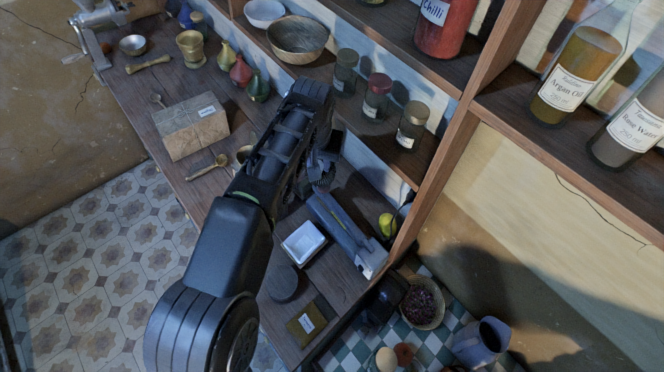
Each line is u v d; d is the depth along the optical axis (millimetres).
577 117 519
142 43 1490
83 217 1891
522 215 746
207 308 282
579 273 701
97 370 1469
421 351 997
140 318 1611
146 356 276
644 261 587
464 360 958
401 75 821
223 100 1352
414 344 1007
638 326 653
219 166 1140
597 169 454
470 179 817
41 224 1842
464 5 498
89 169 1910
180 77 1411
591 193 442
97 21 1275
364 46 874
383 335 1014
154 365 276
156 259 1791
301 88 480
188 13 1566
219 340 268
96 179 1980
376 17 640
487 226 846
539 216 712
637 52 457
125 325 1586
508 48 502
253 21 982
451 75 551
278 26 950
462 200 873
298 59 876
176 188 1084
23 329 1532
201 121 1111
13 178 1637
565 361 852
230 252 309
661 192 441
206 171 1119
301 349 834
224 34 1568
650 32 437
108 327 1574
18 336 1513
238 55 1332
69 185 1876
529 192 704
